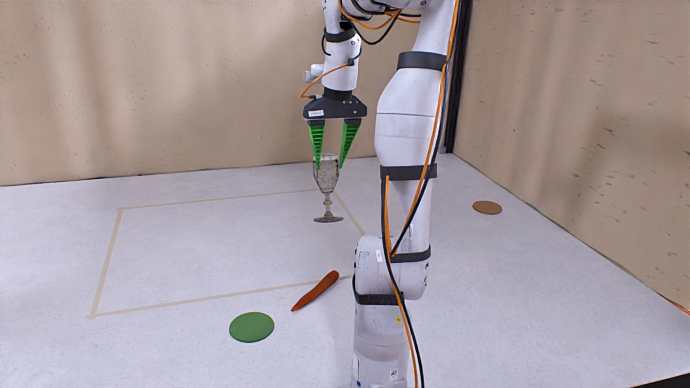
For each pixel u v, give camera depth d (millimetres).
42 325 1045
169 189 1697
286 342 1017
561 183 1510
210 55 1719
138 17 1605
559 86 1486
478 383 929
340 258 1320
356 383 808
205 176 1812
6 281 1185
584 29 1366
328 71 1007
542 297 1185
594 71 1347
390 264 649
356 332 774
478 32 1860
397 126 677
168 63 1685
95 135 1717
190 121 1790
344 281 1222
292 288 1189
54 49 1571
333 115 1093
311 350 997
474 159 1982
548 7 1493
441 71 680
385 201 659
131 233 1412
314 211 1573
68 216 1496
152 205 1580
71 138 1688
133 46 1635
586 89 1379
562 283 1242
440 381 931
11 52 1544
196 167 1866
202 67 1728
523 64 1629
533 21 1564
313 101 1073
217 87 1769
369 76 1920
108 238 1383
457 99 2027
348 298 1159
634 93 1228
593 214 1393
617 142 1291
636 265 1281
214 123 1818
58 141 1679
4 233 1392
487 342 1034
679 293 1170
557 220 1545
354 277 728
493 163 1842
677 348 1035
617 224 1324
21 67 1567
